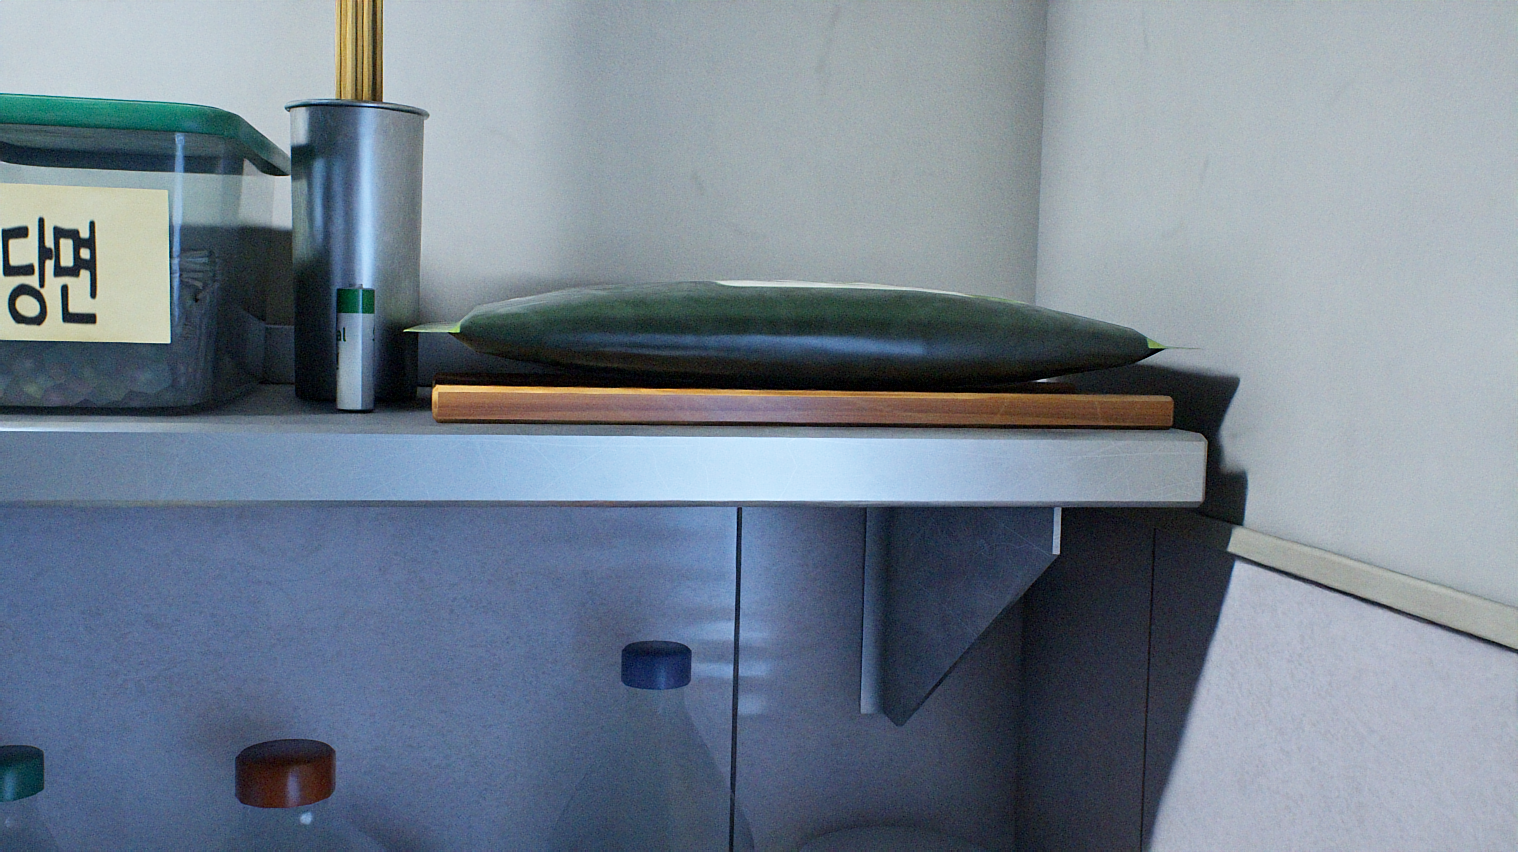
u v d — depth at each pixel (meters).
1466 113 0.495
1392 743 0.530
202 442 0.542
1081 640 0.793
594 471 0.570
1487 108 0.485
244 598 0.791
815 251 0.834
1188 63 0.684
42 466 0.532
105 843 0.787
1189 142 0.682
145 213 0.551
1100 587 0.770
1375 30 0.545
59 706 0.778
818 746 0.857
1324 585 0.572
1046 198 0.847
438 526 0.807
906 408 0.608
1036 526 0.636
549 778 0.829
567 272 0.809
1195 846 0.669
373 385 0.612
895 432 0.594
